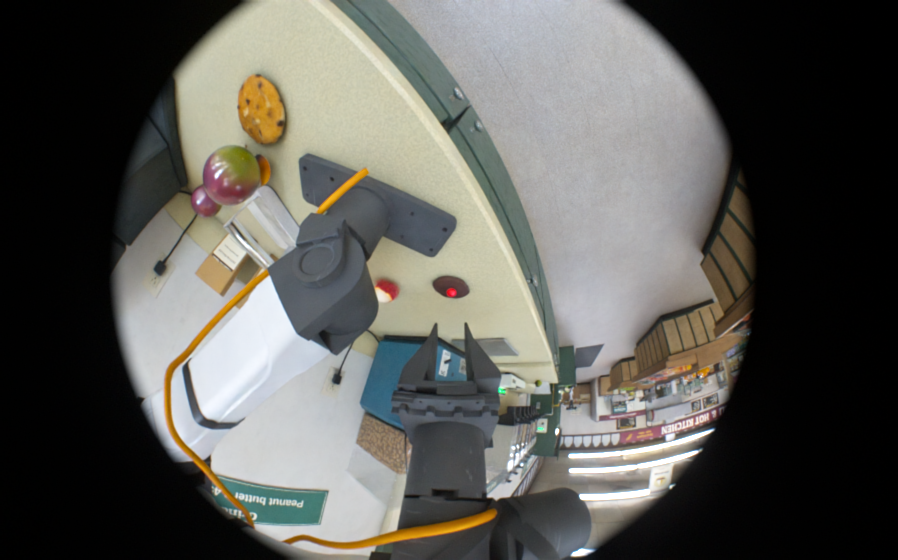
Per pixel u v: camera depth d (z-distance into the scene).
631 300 1.444
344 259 0.114
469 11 0.338
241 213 0.281
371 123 0.132
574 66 0.401
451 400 0.107
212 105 0.092
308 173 0.172
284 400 0.400
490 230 0.200
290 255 0.112
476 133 0.422
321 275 0.097
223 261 0.279
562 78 0.468
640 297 1.362
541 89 0.546
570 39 0.310
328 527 0.234
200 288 0.283
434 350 0.172
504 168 0.738
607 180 0.747
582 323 2.057
